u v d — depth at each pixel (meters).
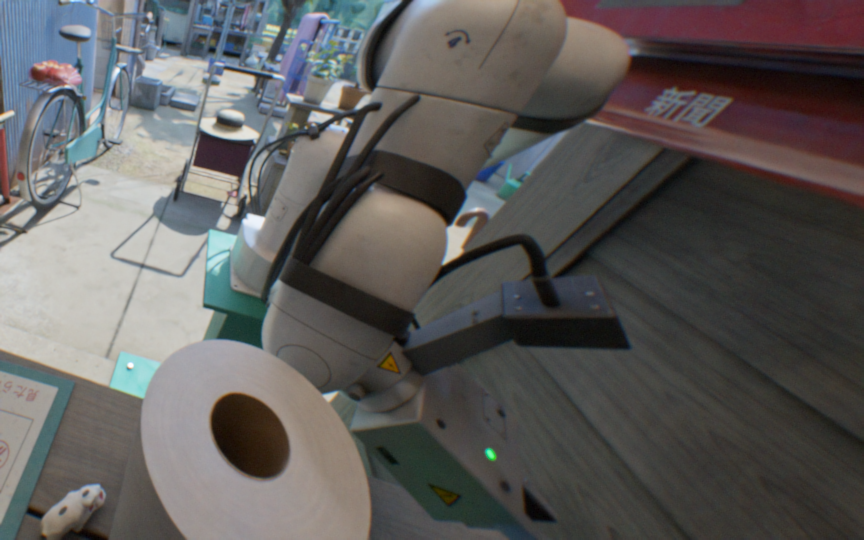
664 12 0.339
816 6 0.250
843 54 0.245
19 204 1.963
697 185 0.414
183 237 1.941
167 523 0.155
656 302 0.423
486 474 0.231
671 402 0.387
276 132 4.078
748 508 0.323
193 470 0.168
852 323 0.298
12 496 0.322
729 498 0.334
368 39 0.282
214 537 0.147
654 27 0.344
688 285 0.397
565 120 0.257
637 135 0.409
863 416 0.282
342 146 0.226
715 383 0.362
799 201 0.342
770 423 0.325
